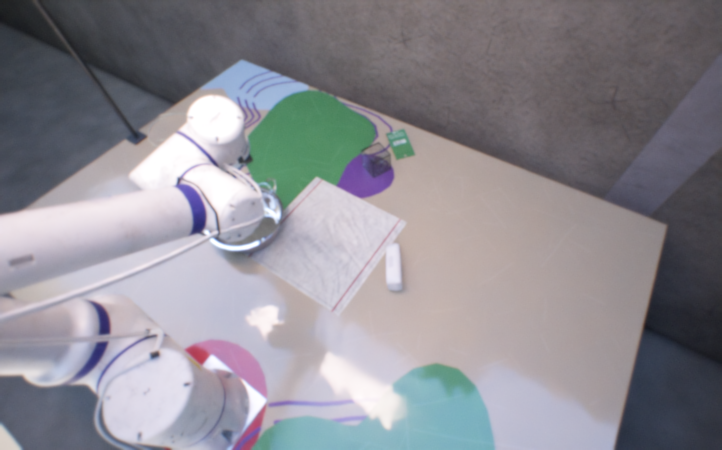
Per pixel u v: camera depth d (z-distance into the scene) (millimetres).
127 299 825
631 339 951
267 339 989
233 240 626
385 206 1235
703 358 1575
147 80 2728
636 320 979
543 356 935
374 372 929
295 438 852
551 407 867
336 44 1468
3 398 1595
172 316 1038
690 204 1141
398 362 941
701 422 1439
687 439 1408
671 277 1380
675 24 856
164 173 635
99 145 2528
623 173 1190
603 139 1146
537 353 940
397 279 1003
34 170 2411
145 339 728
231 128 682
